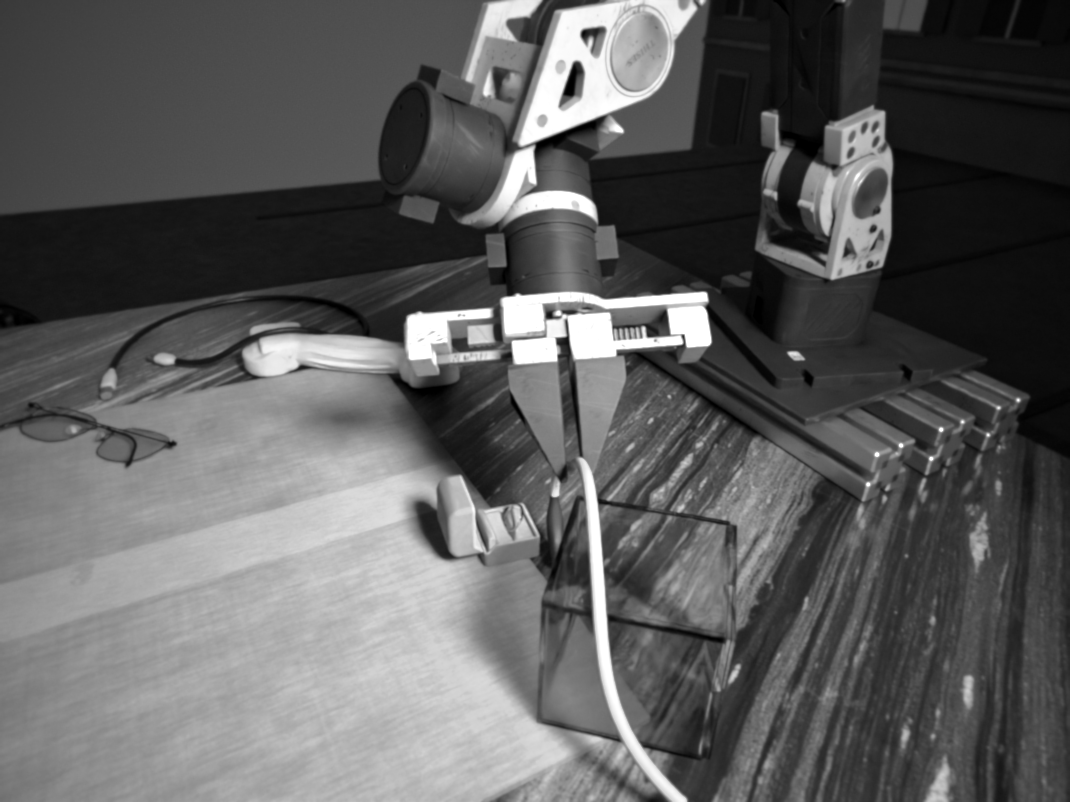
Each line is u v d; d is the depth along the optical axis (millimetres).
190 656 376
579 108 379
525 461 539
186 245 3397
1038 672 389
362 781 321
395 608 407
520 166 383
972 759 344
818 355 580
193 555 439
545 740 340
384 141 394
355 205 4038
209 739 336
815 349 589
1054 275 3398
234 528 461
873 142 519
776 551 463
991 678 384
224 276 3081
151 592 413
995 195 4656
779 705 365
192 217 3765
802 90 513
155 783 318
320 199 4132
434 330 386
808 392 546
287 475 510
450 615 404
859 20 468
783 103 533
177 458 523
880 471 500
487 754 333
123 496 485
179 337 698
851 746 347
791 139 549
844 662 389
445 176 372
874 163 526
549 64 359
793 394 543
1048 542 479
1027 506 512
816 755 343
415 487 502
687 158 5362
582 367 378
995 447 576
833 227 548
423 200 385
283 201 4073
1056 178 4966
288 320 739
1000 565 459
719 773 333
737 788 327
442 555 445
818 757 342
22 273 3034
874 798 326
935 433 523
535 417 377
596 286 401
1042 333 2827
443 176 371
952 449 540
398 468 521
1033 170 5075
